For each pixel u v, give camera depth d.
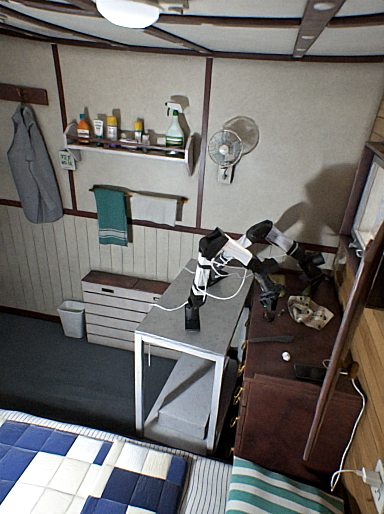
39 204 2.328
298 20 0.707
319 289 2.001
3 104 2.187
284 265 2.243
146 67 1.914
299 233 2.129
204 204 2.179
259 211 2.122
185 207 2.216
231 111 1.914
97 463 1.360
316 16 0.611
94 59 1.956
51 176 2.265
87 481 1.303
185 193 2.175
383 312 1.258
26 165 2.187
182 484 1.310
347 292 1.752
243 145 1.976
